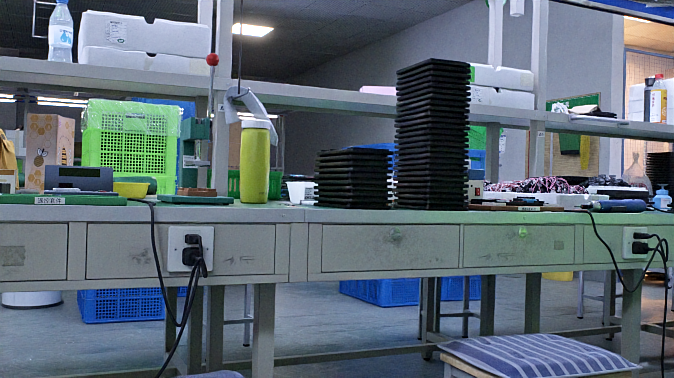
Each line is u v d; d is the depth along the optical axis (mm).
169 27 1770
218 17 1847
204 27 1810
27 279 1088
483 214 1493
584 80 6110
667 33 8959
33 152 1943
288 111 9547
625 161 9680
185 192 1422
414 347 2668
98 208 1133
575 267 1623
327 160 1520
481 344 1308
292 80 13369
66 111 11950
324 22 8982
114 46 1711
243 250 1251
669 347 3349
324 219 1320
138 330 3404
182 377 1075
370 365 2863
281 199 2323
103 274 1141
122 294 3582
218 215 1226
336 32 9537
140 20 1737
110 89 1989
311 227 1312
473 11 7746
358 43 10215
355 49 10660
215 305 1832
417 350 2675
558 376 1153
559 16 6433
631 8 3912
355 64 10668
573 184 2948
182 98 2088
